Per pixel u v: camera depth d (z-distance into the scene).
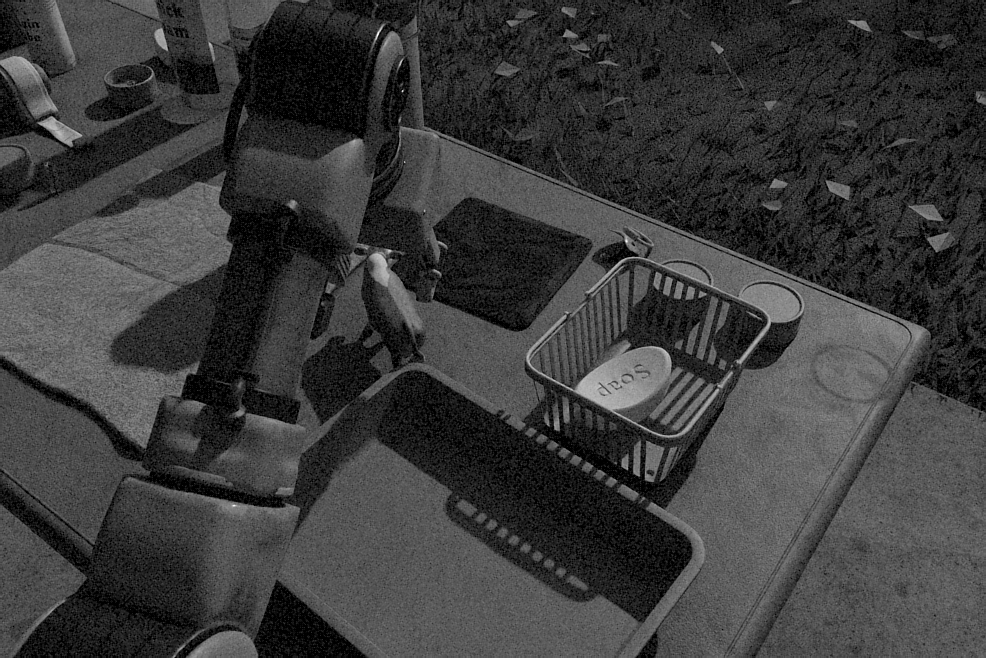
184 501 0.409
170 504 0.410
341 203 0.440
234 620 0.420
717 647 0.633
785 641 1.439
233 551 0.406
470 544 0.689
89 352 0.838
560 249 0.941
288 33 0.445
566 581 0.666
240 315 0.435
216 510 0.405
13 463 0.752
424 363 0.830
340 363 0.831
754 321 0.831
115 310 0.879
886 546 1.562
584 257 0.936
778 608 0.663
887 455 1.702
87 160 1.073
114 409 0.787
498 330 0.861
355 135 0.452
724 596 0.661
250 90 0.459
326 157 0.441
